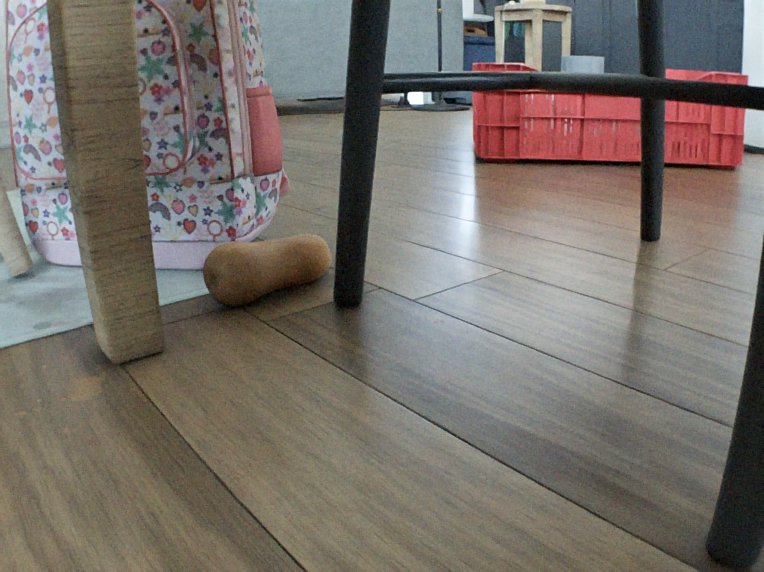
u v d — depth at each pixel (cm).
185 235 65.9
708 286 58.6
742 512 23.6
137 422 38.1
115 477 32.5
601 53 438.2
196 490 31.7
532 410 38.7
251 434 36.9
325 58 294.7
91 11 37.6
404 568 26.3
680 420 36.4
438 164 132.6
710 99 41.4
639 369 43.1
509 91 127.9
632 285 59.6
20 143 61.8
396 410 39.3
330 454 34.9
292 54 283.2
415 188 107.7
